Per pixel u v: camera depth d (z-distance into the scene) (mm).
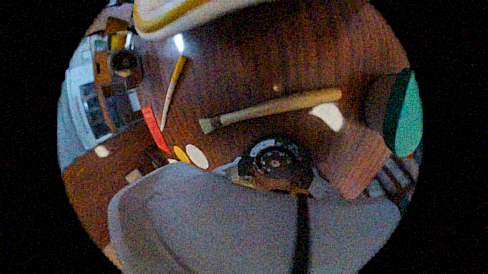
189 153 169
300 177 79
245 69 66
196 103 103
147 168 751
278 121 76
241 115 75
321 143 67
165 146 228
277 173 92
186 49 73
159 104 144
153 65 105
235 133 100
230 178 90
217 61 70
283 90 63
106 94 478
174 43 74
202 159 156
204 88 89
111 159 404
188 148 161
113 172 402
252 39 52
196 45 68
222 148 121
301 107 54
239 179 115
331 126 57
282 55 51
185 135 147
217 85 82
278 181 110
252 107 71
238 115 77
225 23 50
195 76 86
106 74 332
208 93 90
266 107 64
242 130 95
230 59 66
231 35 55
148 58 102
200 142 136
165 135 194
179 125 142
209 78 81
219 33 56
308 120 64
